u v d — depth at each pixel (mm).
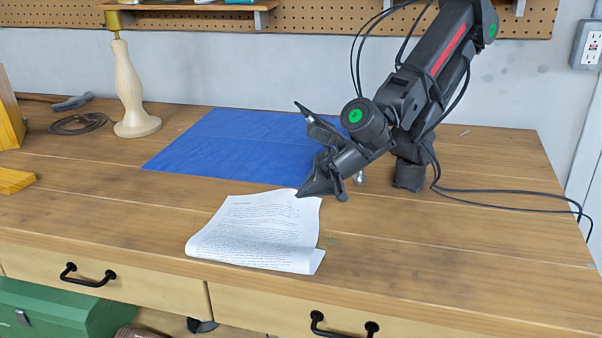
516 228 756
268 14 1140
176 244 753
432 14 1035
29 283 1409
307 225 782
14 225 822
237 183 927
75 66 1438
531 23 986
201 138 1134
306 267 654
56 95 1493
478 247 716
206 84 1330
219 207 849
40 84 1519
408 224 778
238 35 1225
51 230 803
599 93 1024
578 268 665
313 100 1255
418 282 652
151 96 1409
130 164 1023
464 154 1003
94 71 1426
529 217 783
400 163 857
